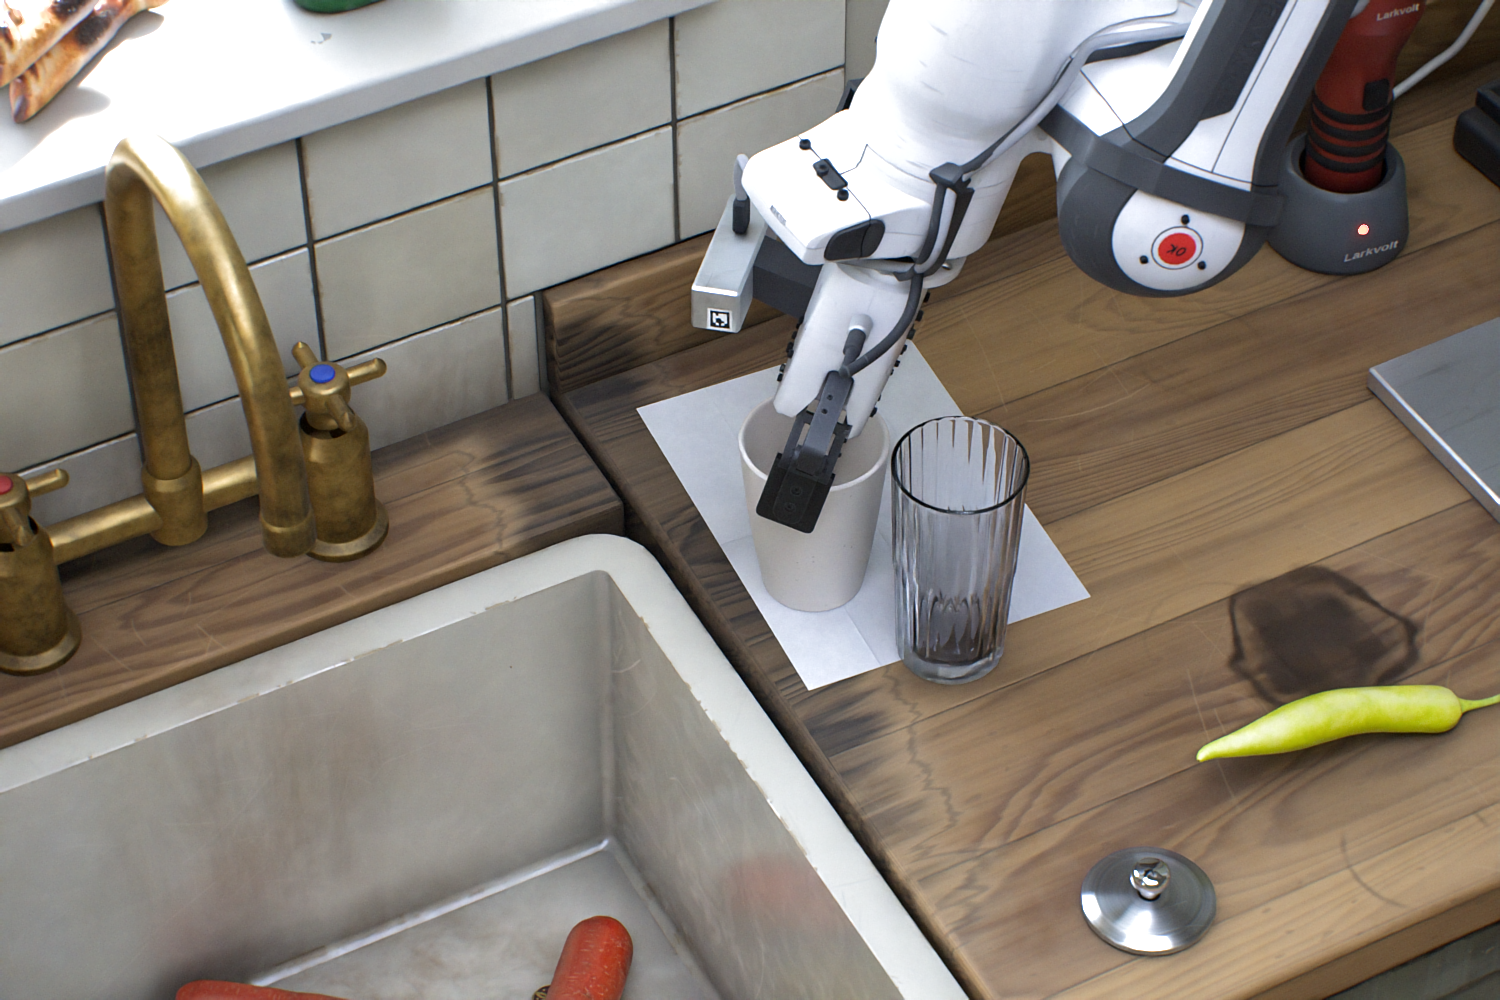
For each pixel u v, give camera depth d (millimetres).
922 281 1861
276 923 2149
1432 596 2057
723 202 2149
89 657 2028
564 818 2214
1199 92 1721
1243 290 2233
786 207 1830
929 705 2001
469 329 2116
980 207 1850
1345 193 2218
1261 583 2064
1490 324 2189
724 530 2092
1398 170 2229
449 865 2190
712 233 2163
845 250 1836
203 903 2108
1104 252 1764
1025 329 2209
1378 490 2115
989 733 1987
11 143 1900
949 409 2161
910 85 1805
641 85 2060
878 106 1832
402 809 2139
